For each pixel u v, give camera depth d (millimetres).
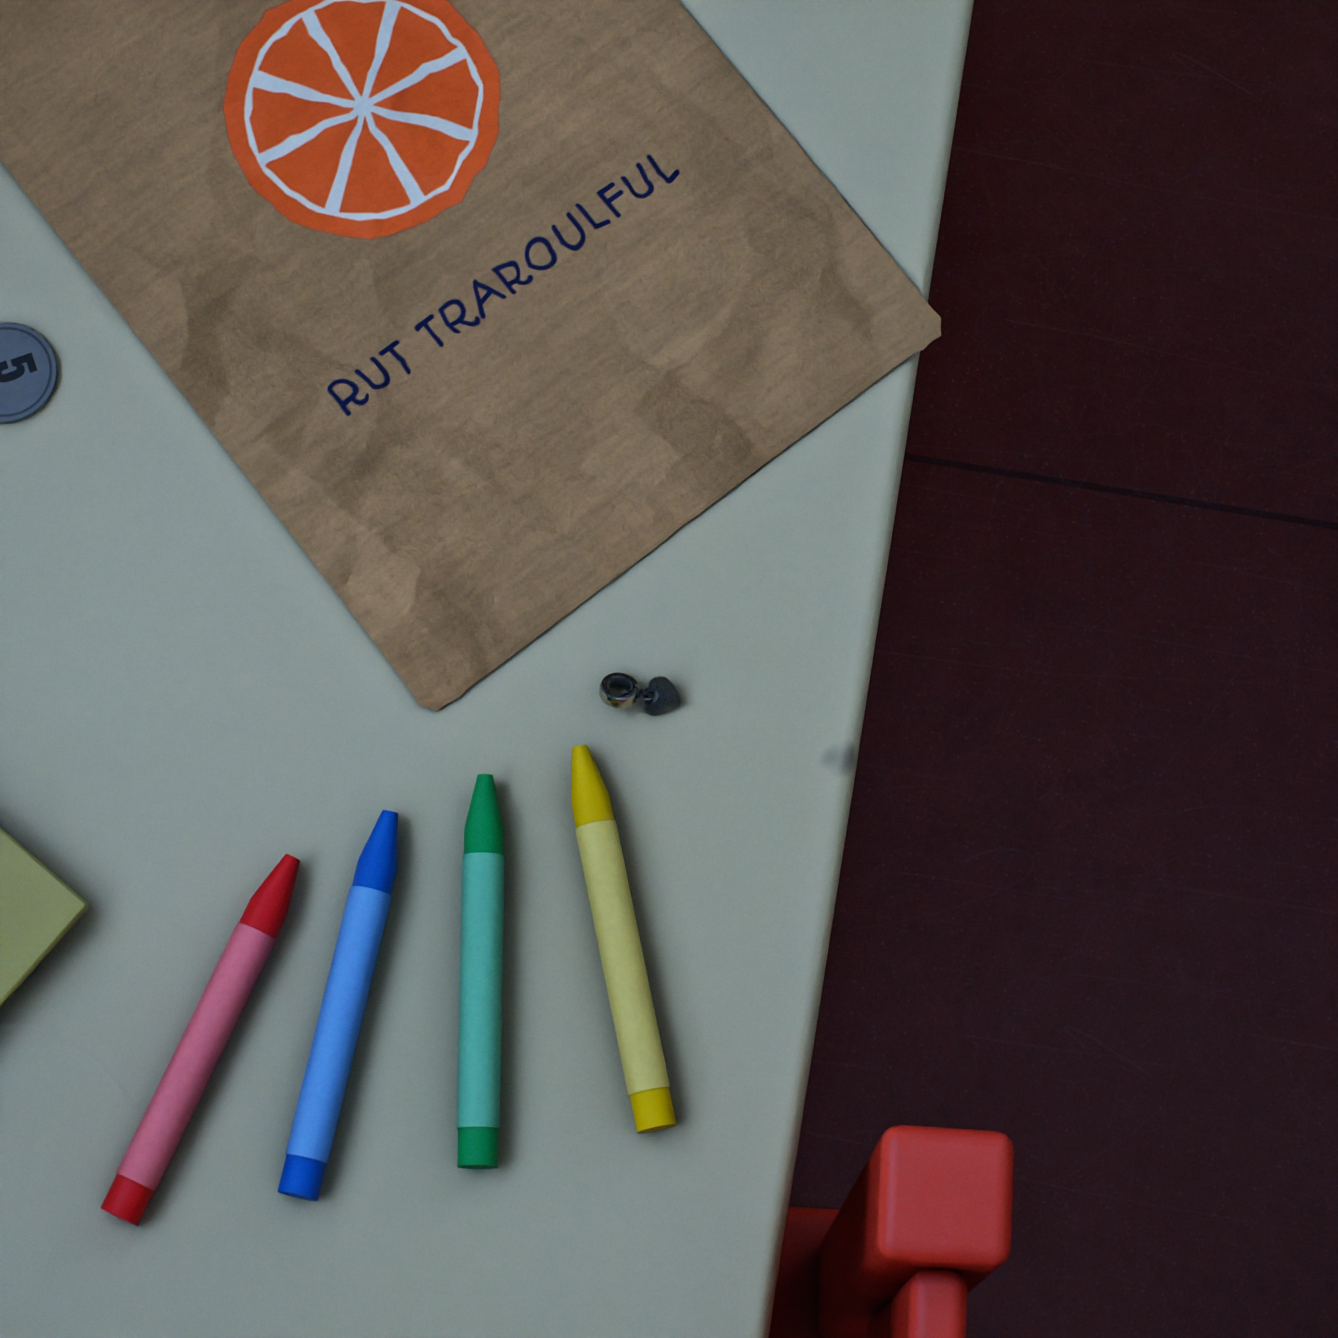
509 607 856
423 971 835
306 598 858
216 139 886
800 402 869
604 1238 820
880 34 896
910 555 1441
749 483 866
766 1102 828
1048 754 1420
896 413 871
